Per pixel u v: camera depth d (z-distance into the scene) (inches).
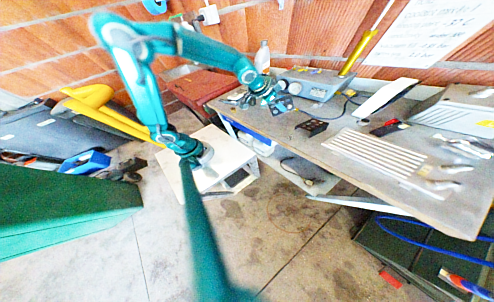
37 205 25.32
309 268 29.29
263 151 38.03
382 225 23.66
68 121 52.99
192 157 15.09
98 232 40.20
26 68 44.10
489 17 10.86
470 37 12.12
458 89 12.50
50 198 27.78
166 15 44.25
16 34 38.84
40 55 43.82
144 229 42.02
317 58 22.53
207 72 40.49
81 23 43.91
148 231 41.36
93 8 43.13
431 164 11.33
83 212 30.34
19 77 44.57
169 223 41.79
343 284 26.86
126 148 74.56
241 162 16.98
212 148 18.66
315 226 34.15
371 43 16.73
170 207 45.39
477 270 13.19
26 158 57.50
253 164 21.82
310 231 33.66
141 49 5.89
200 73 41.19
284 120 19.53
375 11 14.59
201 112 34.45
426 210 9.68
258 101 24.60
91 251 40.58
